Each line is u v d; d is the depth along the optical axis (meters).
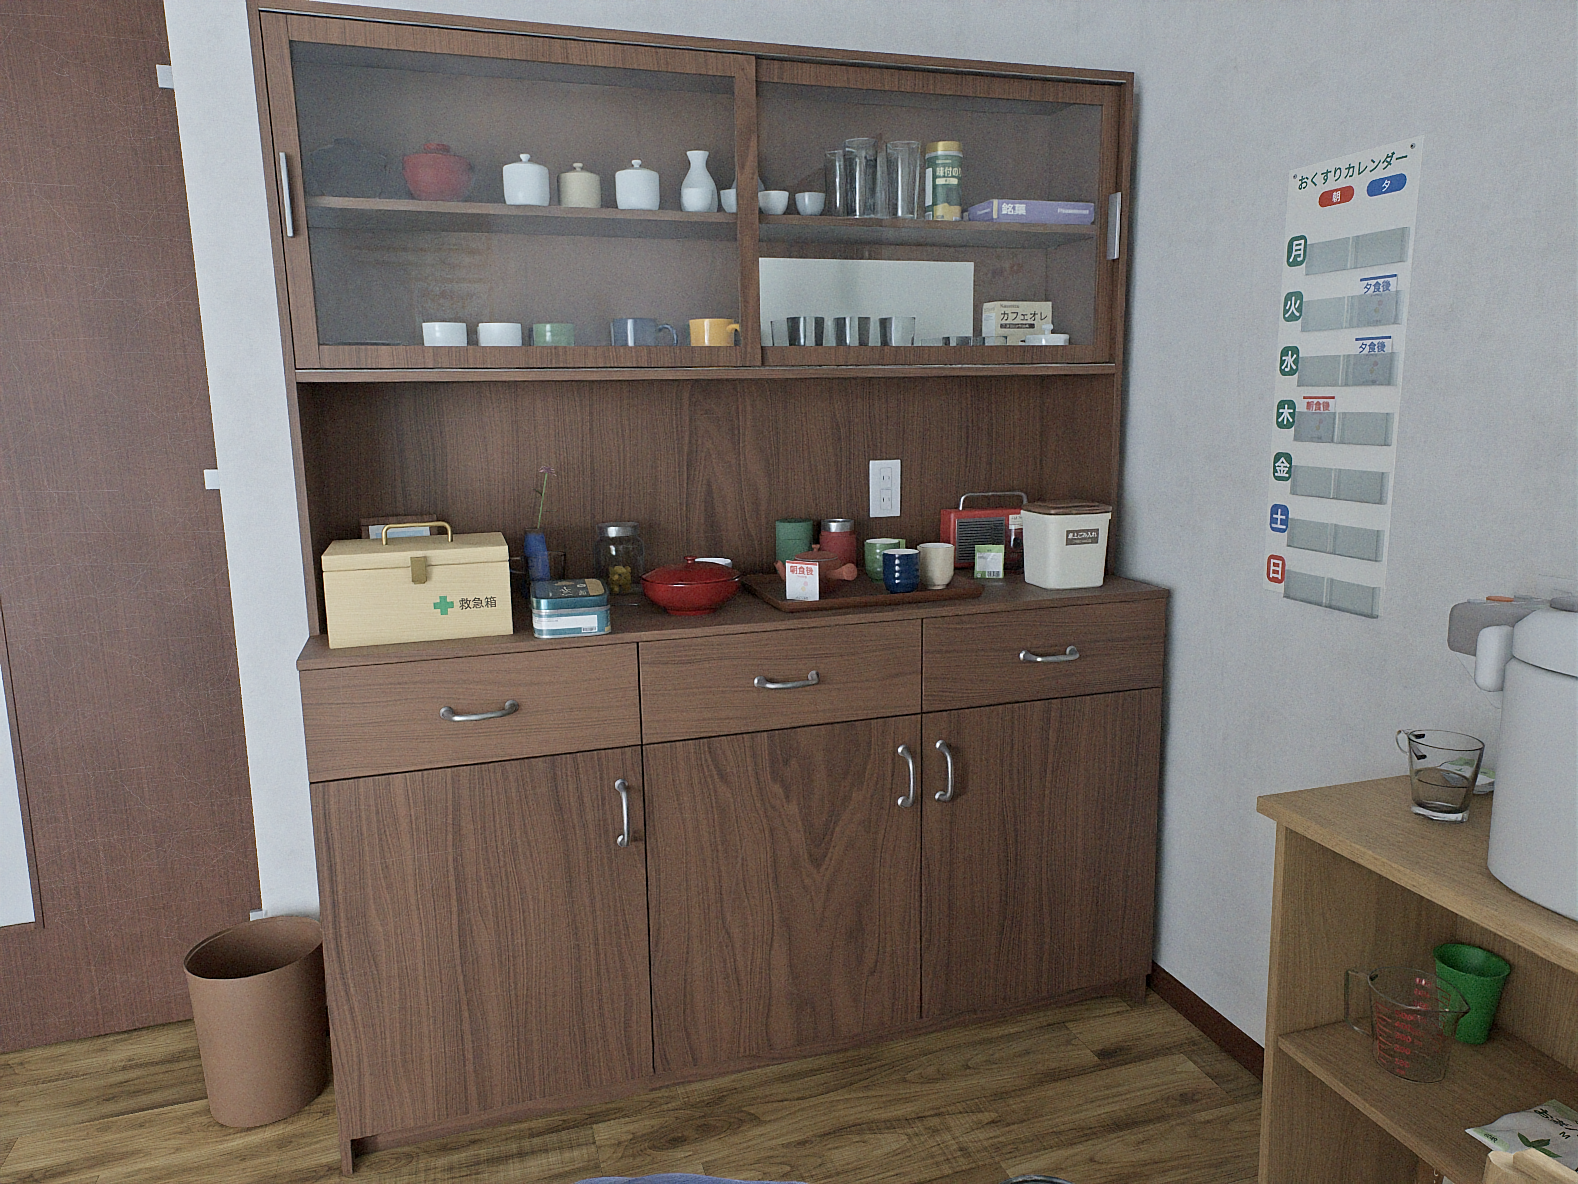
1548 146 1.367
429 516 1.999
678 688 1.788
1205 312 1.972
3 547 1.978
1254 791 1.933
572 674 1.730
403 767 1.673
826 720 1.878
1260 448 1.863
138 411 2.008
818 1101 1.919
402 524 1.756
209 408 2.041
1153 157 2.085
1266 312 1.830
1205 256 1.964
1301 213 1.744
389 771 1.667
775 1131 1.844
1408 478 1.586
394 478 2.015
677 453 2.169
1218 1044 2.067
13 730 2.026
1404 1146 1.570
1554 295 1.369
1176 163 2.023
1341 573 1.712
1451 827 1.317
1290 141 1.759
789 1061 2.030
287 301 1.677
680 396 2.153
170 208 1.974
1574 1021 1.386
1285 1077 1.481
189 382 2.025
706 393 2.168
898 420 2.303
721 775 1.835
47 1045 2.140
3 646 2.000
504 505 2.083
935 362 2.038
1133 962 2.164
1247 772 1.947
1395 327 1.589
